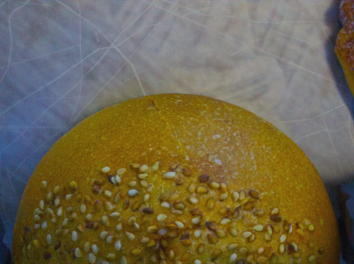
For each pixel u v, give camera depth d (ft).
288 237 0.556
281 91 0.634
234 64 0.637
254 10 0.628
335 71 0.626
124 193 0.554
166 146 0.564
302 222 0.565
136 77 0.649
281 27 0.627
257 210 0.551
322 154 0.637
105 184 0.560
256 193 0.555
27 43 0.657
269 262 0.548
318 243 0.572
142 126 0.576
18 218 0.610
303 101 0.633
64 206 0.570
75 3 0.647
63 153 0.591
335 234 0.594
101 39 0.648
